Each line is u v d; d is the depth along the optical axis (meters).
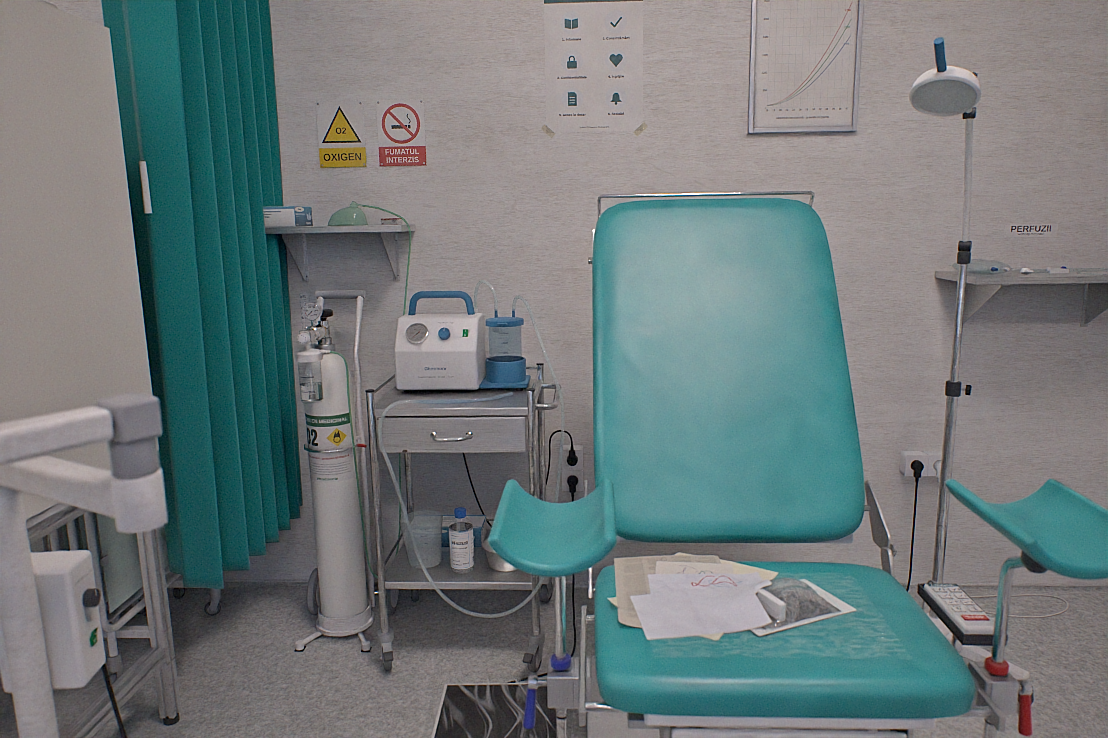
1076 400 2.521
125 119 1.938
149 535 1.908
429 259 2.528
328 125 2.458
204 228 2.013
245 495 2.250
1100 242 2.424
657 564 1.555
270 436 2.410
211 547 2.067
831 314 1.820
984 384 2.524
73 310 1.606
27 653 1.037
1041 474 2.572
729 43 2.362
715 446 1.703
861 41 2.331
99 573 2.081
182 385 1.989
